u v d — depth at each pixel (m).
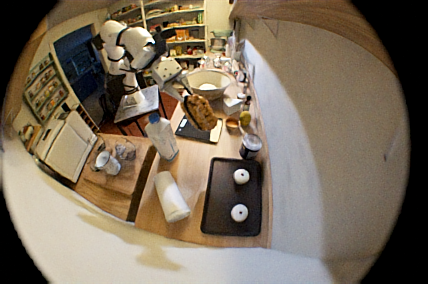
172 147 0.499
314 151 0.212
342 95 0.119
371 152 0.062
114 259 0.086
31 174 0.100
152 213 0.418
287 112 0.350
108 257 0.083
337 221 0.102
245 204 0.432
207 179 0.497
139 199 0.531
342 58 0.089
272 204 0.371
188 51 1.823
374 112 0.052
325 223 0.129
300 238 0.181
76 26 0.561
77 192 0.447
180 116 0.706
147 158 0.589
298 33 0.199
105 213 0.382
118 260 0.089
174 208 0.353
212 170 0.515
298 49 0.229
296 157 0.286
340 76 0.111
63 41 0.909
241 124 0.649
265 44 0.495
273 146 0.453
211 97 0.704
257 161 0.516
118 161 0.542
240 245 0.347
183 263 0.154
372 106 0.054
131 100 0.883
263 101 0.601
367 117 0.068
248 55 0.963
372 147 0.061
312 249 0.129
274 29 0.345
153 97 0.968
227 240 0.362
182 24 1.402
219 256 0.228
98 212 0.326
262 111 0.616
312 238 0.145
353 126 0.101
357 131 0.093
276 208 0.343
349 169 0.107
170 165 0.535
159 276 0.089
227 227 0.388
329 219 0.123
